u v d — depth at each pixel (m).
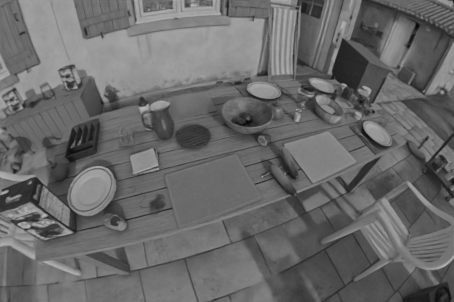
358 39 5.636
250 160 0.918
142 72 2.382
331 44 3.147
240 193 0.788
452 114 3.778
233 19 2.297
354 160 0.962
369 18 5.021
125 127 1.022
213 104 1.202
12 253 0.912
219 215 0.719
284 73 2.978
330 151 0.993
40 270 0.922
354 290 1.093
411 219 1.490
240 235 1.390
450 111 3.910
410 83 4.484
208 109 1.161
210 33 2.349
